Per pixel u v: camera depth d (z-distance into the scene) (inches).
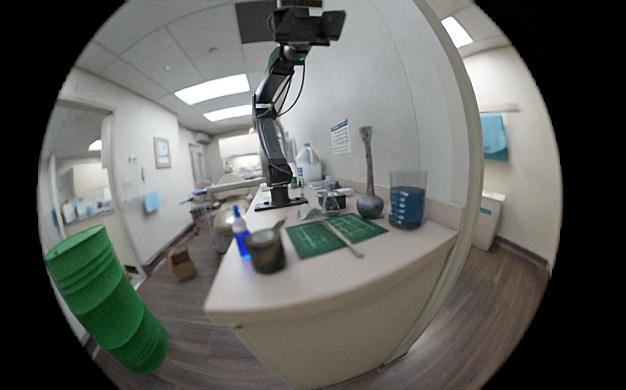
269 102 19.92
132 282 37.06
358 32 11.91
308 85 37.85
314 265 7.97
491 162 32.46
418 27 4.74
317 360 8.07
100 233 12.69
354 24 11.56
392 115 13.23
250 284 6.78
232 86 73.78
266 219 16.29
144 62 22.87
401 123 12.36
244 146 143.78
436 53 5.09
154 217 60.44
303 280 6.88
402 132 12.60
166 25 13.37
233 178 98.24
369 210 12.26
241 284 6.77
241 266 8.33
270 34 37.28
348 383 13.91
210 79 58.98
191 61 38.76
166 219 71.47
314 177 36.45
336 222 13.16
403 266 6.50
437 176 9.62
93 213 54.96
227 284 6.73
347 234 10.75
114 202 33.98
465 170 6.75
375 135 17.08
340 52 17.90
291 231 12.48
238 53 45.14
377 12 7.14
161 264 56.25
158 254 56.18
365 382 13.12
